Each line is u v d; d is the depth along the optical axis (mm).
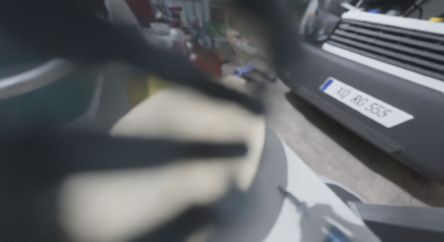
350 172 994
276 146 230
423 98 578
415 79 588
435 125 575
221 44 1971
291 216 157
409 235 422
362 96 749
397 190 927
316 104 1016
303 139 1191
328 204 171
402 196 899
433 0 753
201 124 139
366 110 757
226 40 1962
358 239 147
